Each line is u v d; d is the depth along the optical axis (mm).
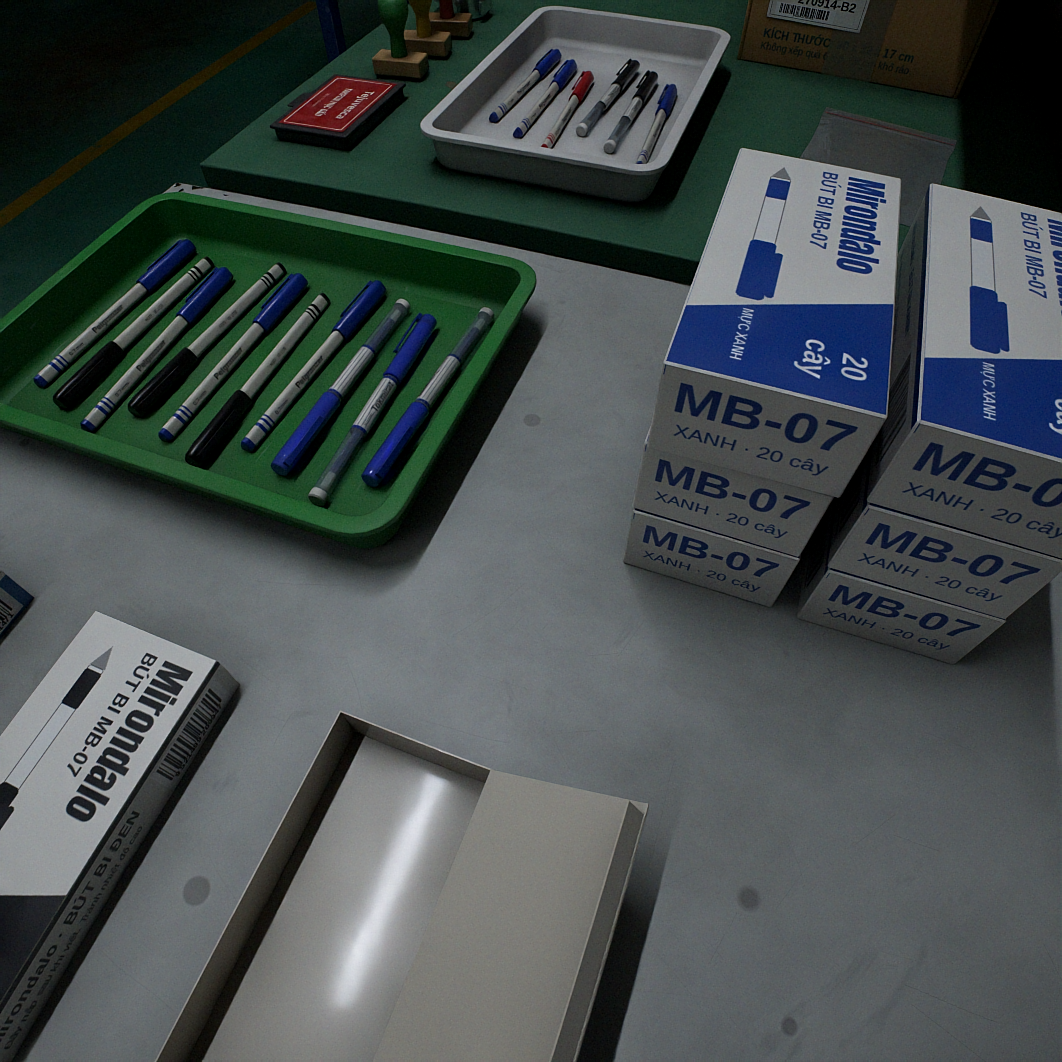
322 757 266
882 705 296
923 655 308
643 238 495
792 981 238
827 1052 225
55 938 230
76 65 2587
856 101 627
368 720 295
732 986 238
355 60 683
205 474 328
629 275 470
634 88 629
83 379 397
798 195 288
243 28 2745
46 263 1805
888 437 244
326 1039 229
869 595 288
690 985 238
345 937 247
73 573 337
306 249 465
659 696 300
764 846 264
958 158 568
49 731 264
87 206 1966
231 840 267
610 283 465
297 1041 228
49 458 381
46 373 406
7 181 2071
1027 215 282
